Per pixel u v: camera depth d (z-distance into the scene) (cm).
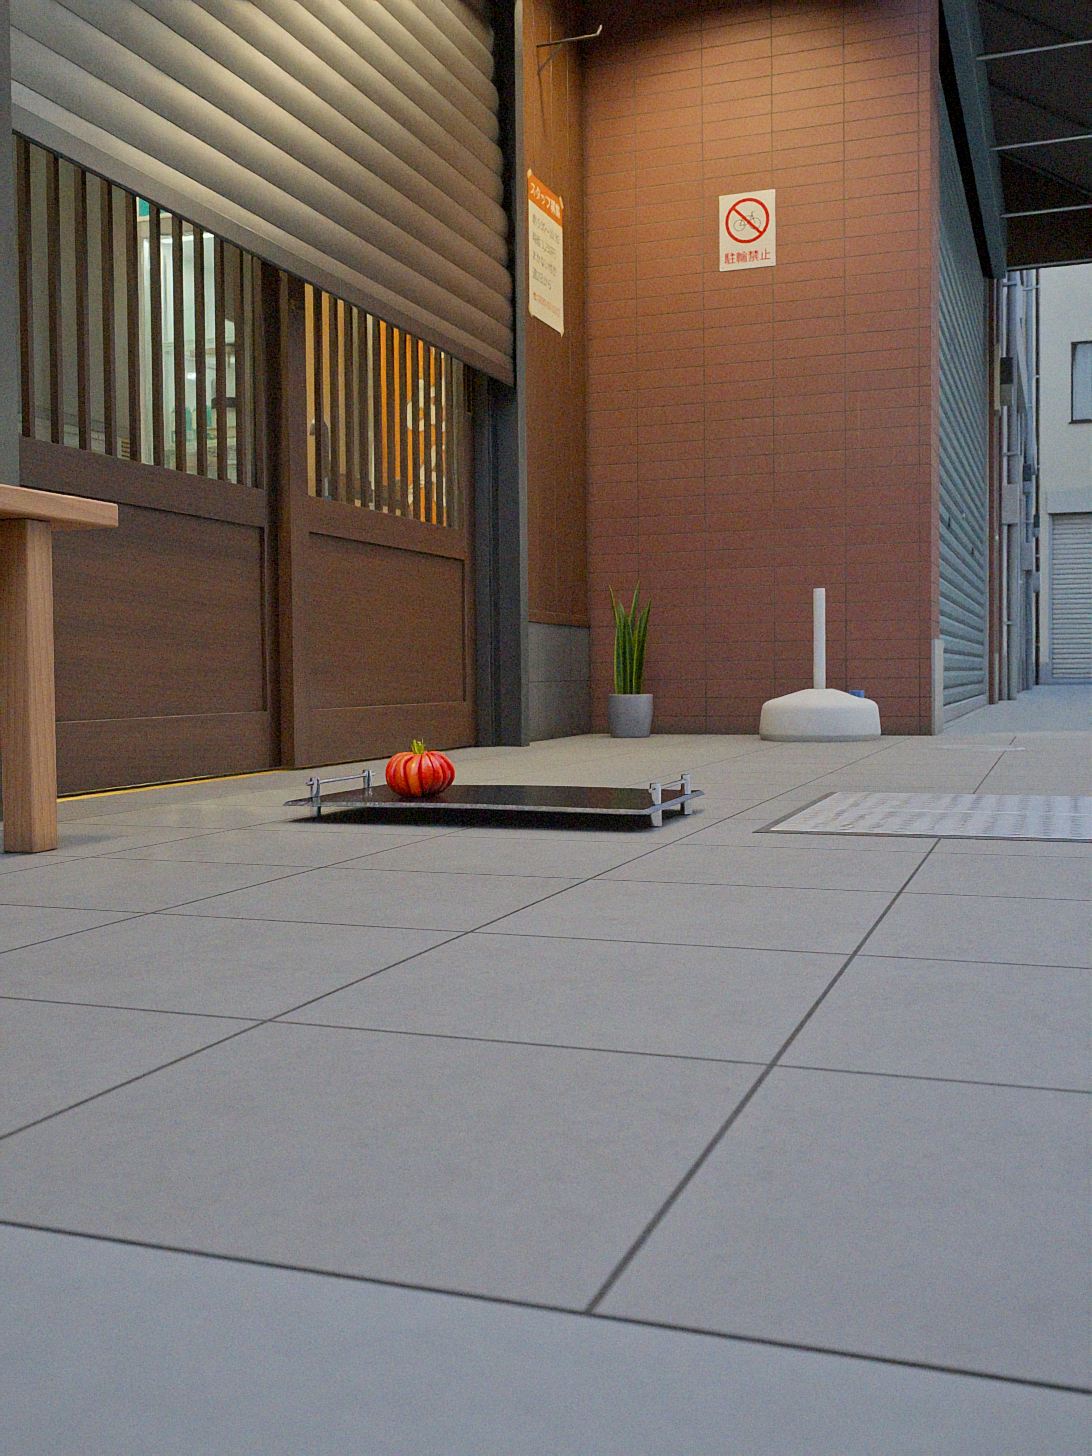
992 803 210.9
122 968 98.7
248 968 98.3
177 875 144.9
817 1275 47.4
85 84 220.1
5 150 201.7
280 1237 51.1
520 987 91.6
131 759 256.7
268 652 300.7
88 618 246.9
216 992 90.9
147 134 235.0
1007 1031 79.2
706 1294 46.1
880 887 132.3
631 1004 86.6
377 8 319.6
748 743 401.3
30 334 231.6
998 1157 58.7
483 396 393.2
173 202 241.6
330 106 296.8
